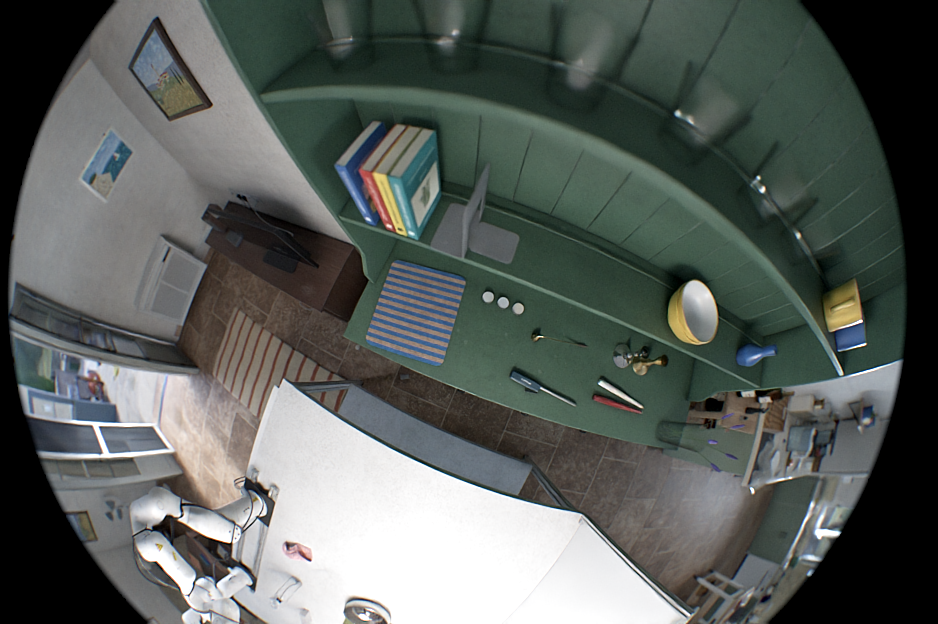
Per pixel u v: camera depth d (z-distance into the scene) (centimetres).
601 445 147.3
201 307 177.2
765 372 39.6
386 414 135.6
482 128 39.8
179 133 68.7
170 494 25.1
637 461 140.9
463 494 71.3
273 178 94.3
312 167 40.5
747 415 69.8
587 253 52.0
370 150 40.2
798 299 13.2
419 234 52.2
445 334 84.3
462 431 153.6
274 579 49.3
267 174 92.0
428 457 128.3
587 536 57.2
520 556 61.9
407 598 54.0
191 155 93.7
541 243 52.6
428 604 53.1
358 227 65.8
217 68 31.9
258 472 68.7
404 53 22.1
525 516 67.9
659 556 103.9
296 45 21.6
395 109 41.1
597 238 53.2
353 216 54.9
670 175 16.4
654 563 101.6
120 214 72.1
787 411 60.1
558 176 43.3
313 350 168.4
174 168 113.5
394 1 19.5
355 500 69.4
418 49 22.4
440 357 82.1
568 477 141.5
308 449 74.6
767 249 14.7
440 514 68.7
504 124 37.3
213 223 132.9
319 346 169.3
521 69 20.5
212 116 54.3
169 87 32.7
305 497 68.2
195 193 148.2
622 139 17.3
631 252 52.4
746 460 61.7
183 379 154.5
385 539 64.5
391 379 163.5
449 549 63.8
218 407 150.3
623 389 78.0
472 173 52.3
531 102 18.3
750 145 15.5
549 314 86.5
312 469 72.2
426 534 65.9
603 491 135.7
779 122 8.9
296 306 178.0
